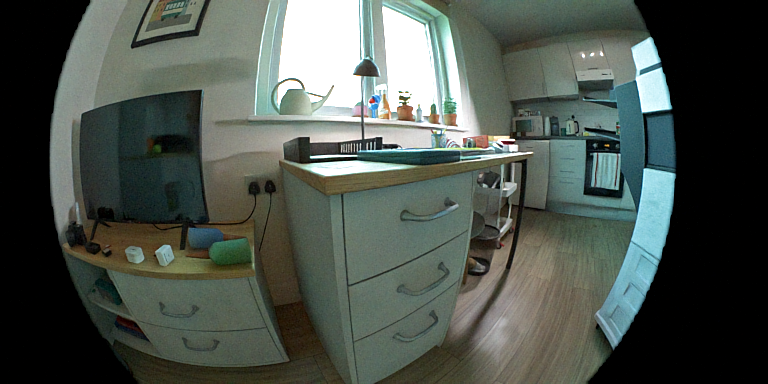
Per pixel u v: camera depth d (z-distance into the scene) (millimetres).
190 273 283
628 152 195
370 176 268
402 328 358
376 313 312
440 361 415
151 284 212
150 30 367
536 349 263
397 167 311
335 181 242
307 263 465
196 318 272
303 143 462
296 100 808
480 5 1486
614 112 831
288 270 812
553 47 1368
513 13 1411
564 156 1367
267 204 769
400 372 398
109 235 212
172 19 431
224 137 667
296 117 780
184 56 525
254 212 739
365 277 295
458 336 520
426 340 427
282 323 638
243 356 323
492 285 788
